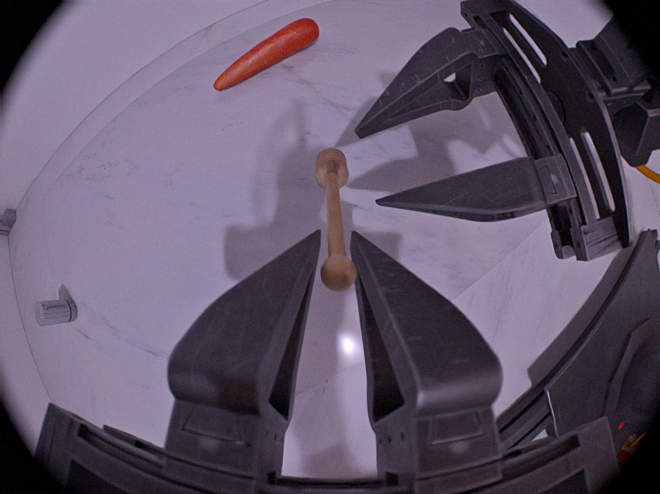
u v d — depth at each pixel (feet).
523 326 0.790
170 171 0.838
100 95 0.845
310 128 0.855
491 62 0.287
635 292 0.651
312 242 0.303
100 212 0.822
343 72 0.885
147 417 0.736
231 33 0.919
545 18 0.968
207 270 0.803
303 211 0.824
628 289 0.653
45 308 0.592
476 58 0.280
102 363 0.754
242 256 0.808
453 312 0.181
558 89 0.243
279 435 0.183
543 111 0.251
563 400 0.609
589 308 0.795
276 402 0.233
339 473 0.729
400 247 0.815
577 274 0.811
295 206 0.826
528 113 0.319
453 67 0.298
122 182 0.835
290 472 0.728
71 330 0.764
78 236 0.810
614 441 0.561
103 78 0.776
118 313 0.780
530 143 0.329
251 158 0.843
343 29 0.916
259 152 0.845
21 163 0.683
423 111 0.410
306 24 0.769
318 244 0.336
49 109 0.639
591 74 0.167
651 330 0.600
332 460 0.737
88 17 0.444
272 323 0.168
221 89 0.839
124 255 0.804
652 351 0.502
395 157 0.846
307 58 0.893
